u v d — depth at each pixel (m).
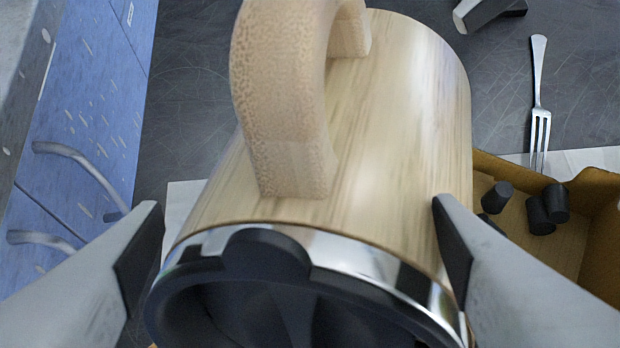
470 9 0.137
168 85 0.421
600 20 0.447
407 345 0.127
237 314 0.132
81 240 0.523
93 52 0.576
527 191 0.351
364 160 0.120
